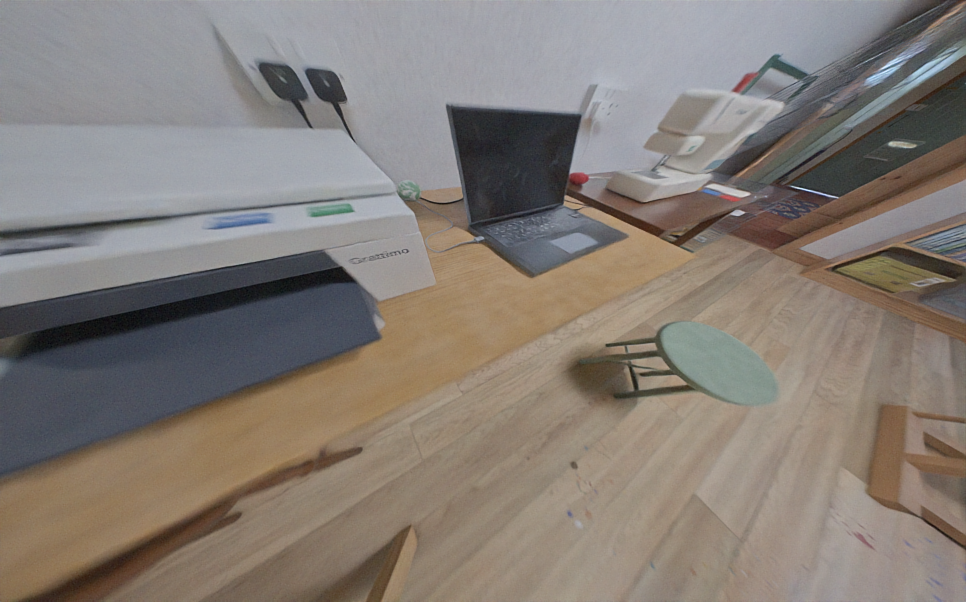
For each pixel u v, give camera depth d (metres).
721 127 0.512
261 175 0.161
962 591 0.551
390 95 0.383
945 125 2.680
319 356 0.162
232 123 0.328
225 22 0.258
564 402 0.804
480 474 0.635
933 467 0.671
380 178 0.179
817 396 0.911
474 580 0.498
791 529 0.607
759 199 0.793
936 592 0.546
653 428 0.765
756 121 0.530
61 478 0.141
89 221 0.120
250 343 0.165
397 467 0.629
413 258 0.226
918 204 1.277
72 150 0.165
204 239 0.125
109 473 0.145
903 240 1.235
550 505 0.600
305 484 0.588
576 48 0.453
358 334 0.179
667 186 0.590
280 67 0.278
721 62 0.670
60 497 0.135
